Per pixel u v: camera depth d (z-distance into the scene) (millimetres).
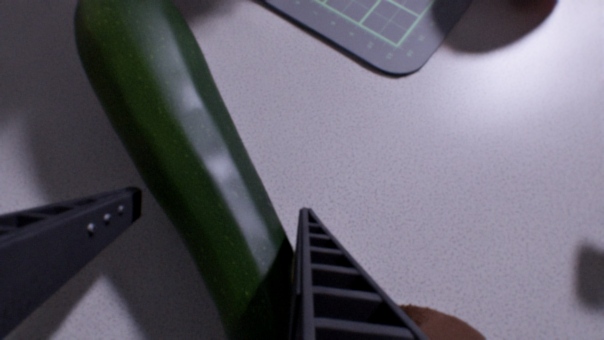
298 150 177
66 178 173
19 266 85
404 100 186
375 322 73
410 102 185
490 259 157
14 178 173
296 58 196
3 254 79
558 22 203
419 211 165
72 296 154
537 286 153
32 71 194
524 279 154
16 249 83
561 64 193
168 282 155
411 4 205
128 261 159
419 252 159
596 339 146
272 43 199
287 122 182
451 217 164
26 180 172
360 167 173
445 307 151
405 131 180
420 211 165
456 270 156
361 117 183
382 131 180
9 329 84
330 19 202
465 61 194
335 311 73
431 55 193
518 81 189
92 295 154
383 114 183
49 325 150
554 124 180
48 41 201
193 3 210
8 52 199
